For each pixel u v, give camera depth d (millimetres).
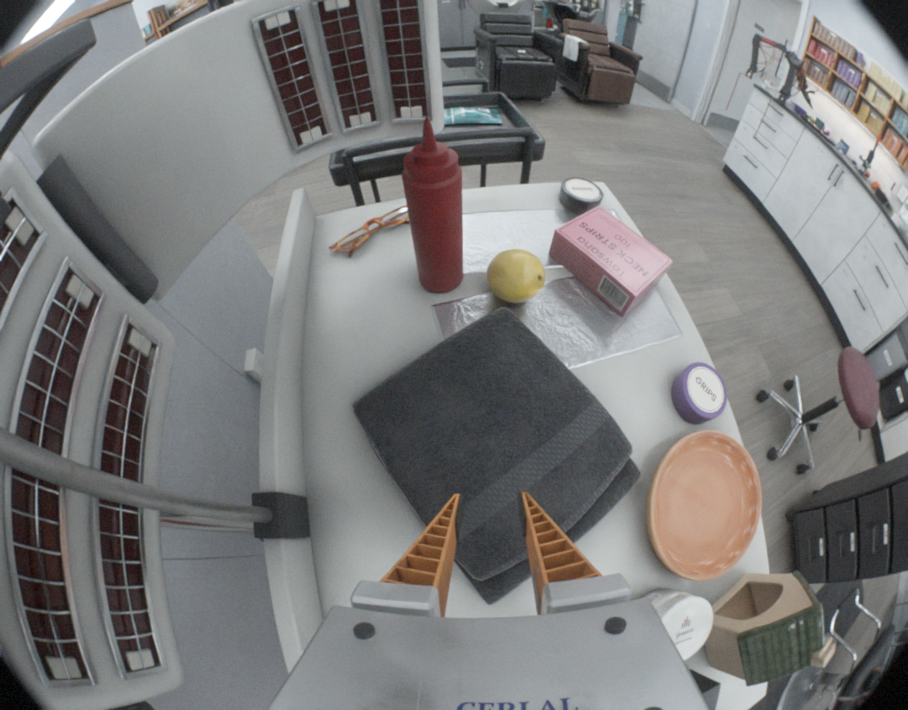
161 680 78
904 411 596
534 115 2219
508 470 273
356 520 289
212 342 725
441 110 306
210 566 499
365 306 401
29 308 75
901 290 559
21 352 69
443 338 375
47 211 80
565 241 385
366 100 278
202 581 454
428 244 330
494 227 455
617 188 1737
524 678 51
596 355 358
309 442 326
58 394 94
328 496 300
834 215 995
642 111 2431
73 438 101
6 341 57
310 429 332
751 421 1054
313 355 373
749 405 1087
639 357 354
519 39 2069
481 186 886
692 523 255
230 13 134
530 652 59
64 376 101
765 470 947
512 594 252
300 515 265
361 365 364
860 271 890
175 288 588
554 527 136
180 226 228
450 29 3072
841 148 826
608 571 253
